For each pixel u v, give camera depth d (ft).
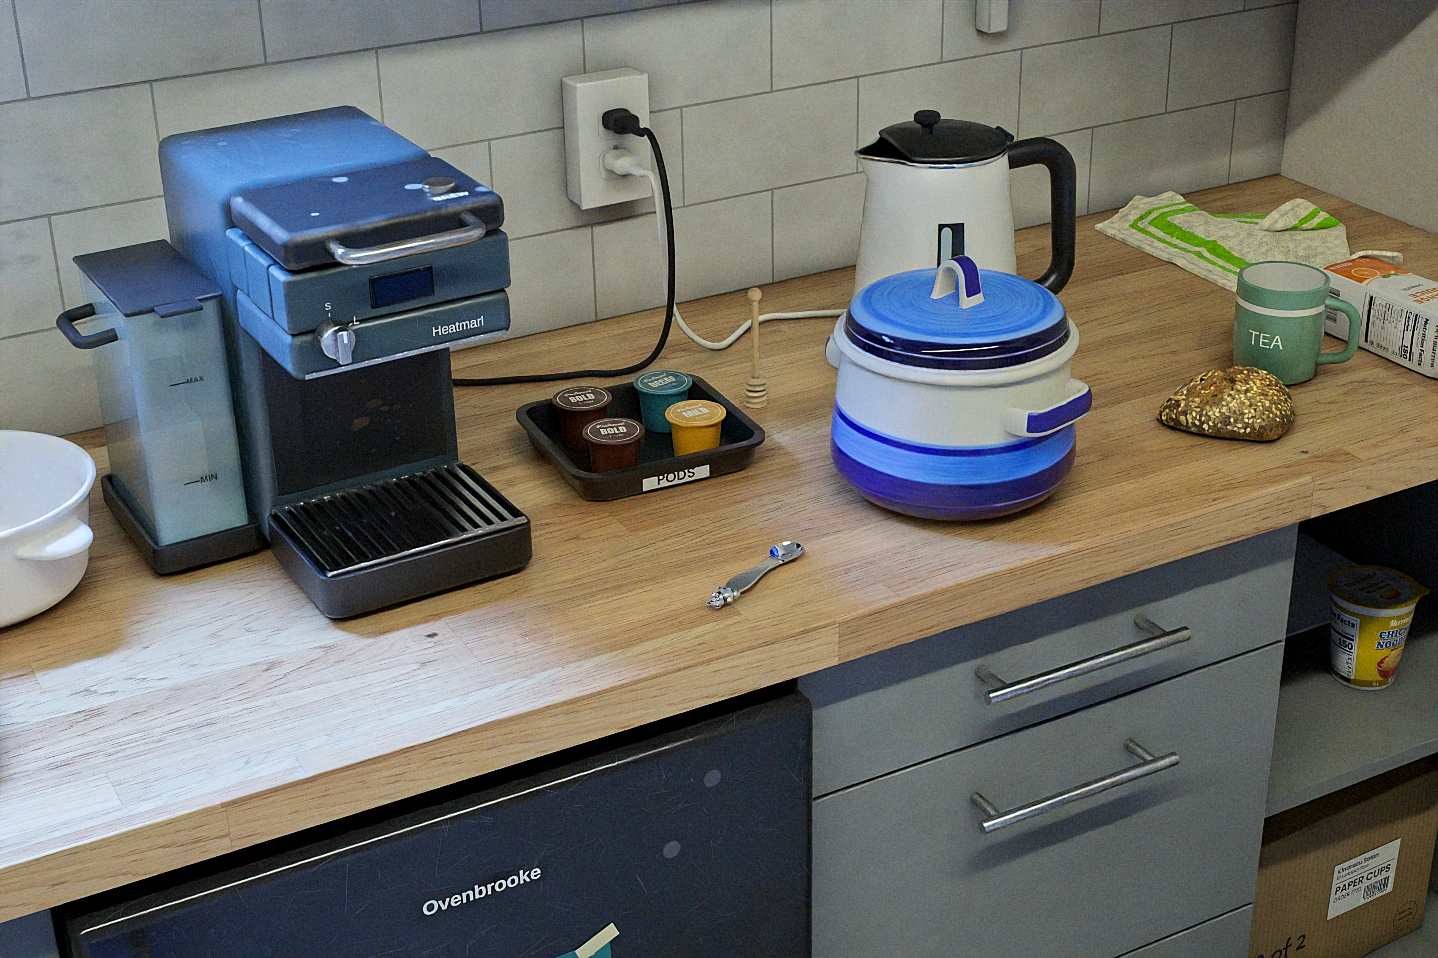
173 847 4.403
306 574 5.096
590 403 5.846
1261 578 5.958
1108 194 7.636
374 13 6.034
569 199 6.572
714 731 5.026
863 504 5.597
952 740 5.602
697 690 4.933
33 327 5.903
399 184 4.961
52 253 5.849
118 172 5.852
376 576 5.047
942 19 6.992
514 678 4.840
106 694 4.808
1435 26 7.187
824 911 5.616
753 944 5.346
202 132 5.364
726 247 6.923
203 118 5.910
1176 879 6.297
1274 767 6.712
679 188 6.750
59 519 4.995
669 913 5.163
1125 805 6.051
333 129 5.368
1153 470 5.750
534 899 4.936
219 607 5.160
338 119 5.447
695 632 5.012
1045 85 7.306
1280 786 6.617
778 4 6.667
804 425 6.050
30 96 5.658
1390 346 6.367
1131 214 7.483
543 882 4.929
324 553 5.318
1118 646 5.777
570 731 4.796
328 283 4.748
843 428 5.505
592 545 5.416
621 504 5.621
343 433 5.346
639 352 6.555
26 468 5.389
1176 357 6.447
